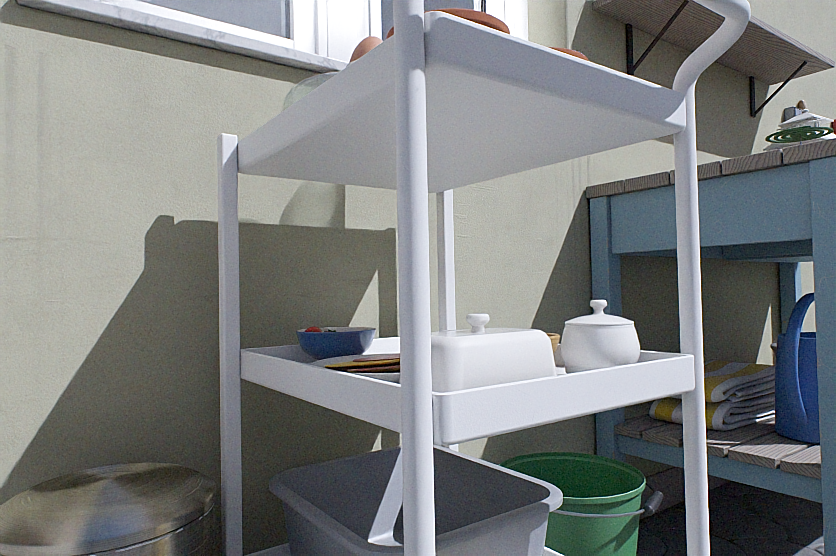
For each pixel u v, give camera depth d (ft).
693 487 2.162
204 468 2.856
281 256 3.129
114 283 2.650
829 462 3.280
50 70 2.531
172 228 2.806
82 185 2.588
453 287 3.428
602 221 4.536
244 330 2.996
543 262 4.348
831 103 7.801
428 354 1.427
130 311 2.685
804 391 3.860
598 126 2.079
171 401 2.777
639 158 5.127
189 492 2.133
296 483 2.846
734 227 3.754
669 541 4.479
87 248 2.591
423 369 1.413
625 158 5.004
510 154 2.483
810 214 3.397
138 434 2.687
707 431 4.269
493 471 2.828
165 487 2.120
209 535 2.190
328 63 3.256
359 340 2.684
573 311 4.532
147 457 2.707
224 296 2.637
